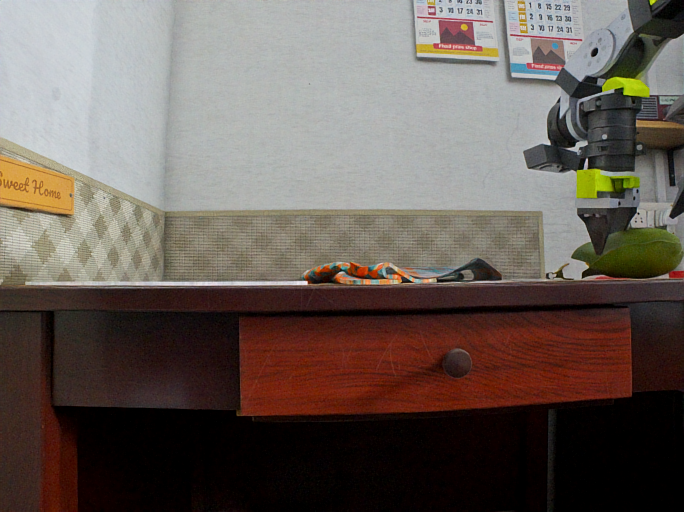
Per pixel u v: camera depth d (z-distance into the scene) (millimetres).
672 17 435
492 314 392
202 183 1013
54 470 386
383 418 399
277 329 382
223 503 909
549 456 1009
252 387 377
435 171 1042
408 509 927
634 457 724
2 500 367
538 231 1038
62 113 586
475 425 947
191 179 1013
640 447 710
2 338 376
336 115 1039
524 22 1060
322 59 1047
